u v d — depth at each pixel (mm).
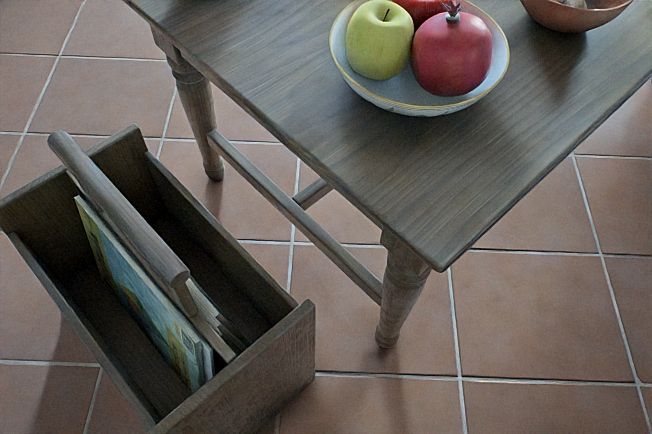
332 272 1002
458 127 601
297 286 984
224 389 599
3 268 988
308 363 791
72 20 1376
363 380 894
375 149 580
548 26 677
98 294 874
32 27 1357
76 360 899
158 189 898
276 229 1050
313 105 613
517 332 947
